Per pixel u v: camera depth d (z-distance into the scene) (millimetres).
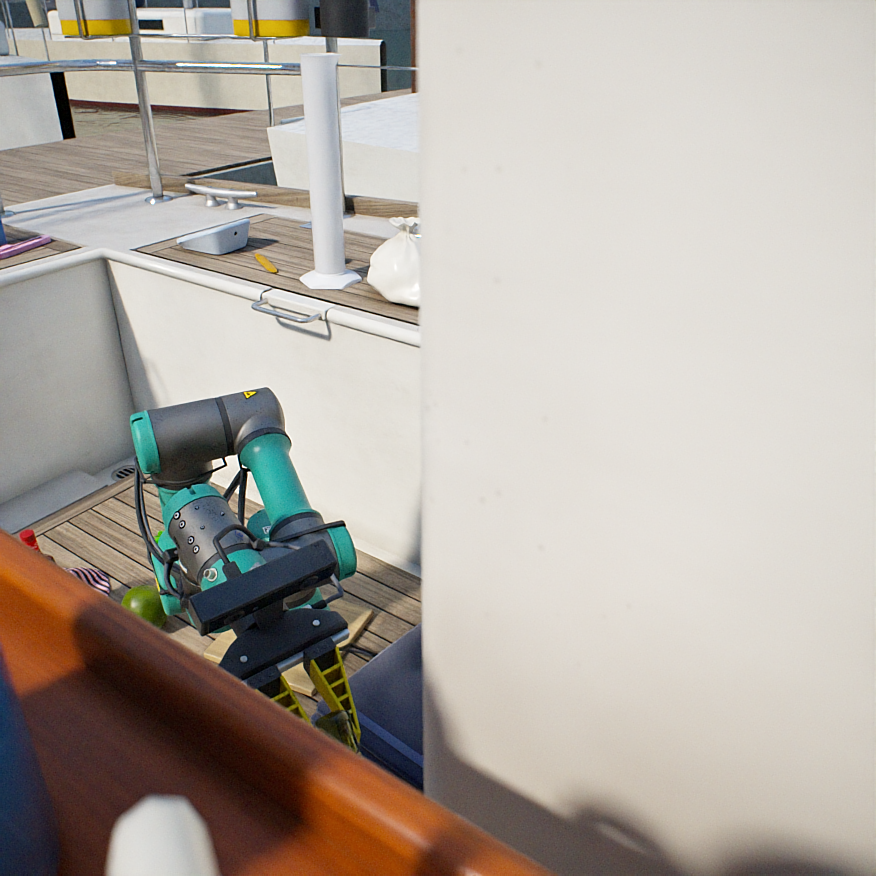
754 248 110
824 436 115
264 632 696
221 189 1841
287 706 677
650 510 138
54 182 5485
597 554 148
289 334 1357
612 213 120
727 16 101
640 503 138
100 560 1399
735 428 123
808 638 130
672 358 124
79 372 1614
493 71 122
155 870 76
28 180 5550
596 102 115
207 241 1504
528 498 153
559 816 186
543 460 147
